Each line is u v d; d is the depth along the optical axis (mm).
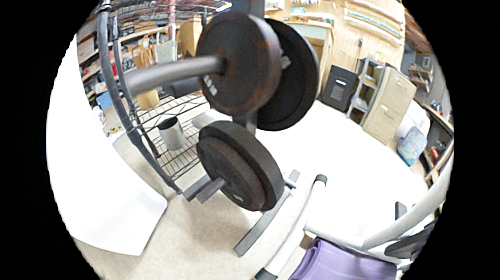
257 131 762
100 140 106
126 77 50
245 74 118
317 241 251
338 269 130
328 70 1213
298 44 116
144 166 486
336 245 211
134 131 193
